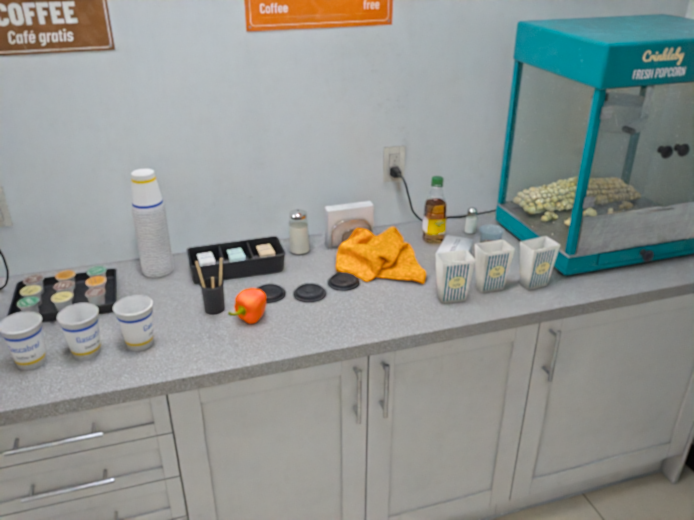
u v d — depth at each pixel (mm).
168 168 1817
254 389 1536
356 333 1561
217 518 1706
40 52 1586
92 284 1676
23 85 1610
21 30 1552
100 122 1705
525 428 1910
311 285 1745
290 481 1725
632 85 1556
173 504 1625
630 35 1584
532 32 1757
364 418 1690
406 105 1949
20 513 1495
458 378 1740
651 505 2224
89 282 1685
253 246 1896
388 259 1783
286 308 1661
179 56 1690
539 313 1653
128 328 1457
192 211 1897
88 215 1809
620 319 1817
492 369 1764
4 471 1429
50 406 1343
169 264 1811
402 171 2042
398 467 1831
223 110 1789
